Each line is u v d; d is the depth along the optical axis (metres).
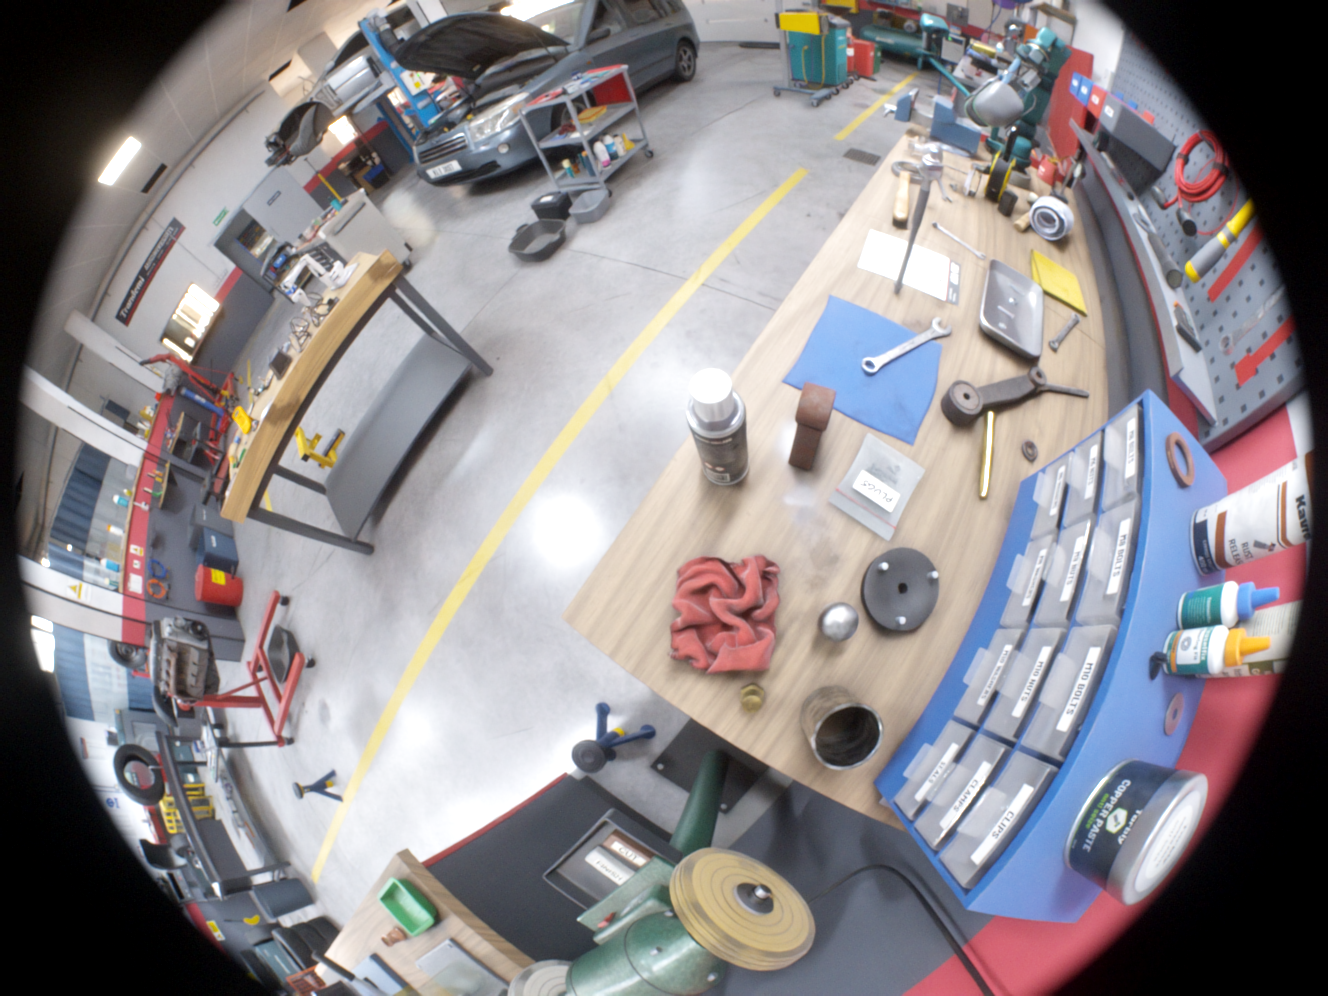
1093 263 0.491
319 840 1.151
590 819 0.924
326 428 2.278
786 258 1.808
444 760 1.294
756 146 2.336
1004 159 0.510
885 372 0.535
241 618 1.958
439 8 1.672
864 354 0.552
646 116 3.002
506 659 1.413
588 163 2.120
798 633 0.447
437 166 2.384
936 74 3.020
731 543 0.505
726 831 1.015
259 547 2.128
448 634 1.502
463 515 1.686
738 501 0.522
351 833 1.172
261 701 1.451
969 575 0.413
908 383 0.520
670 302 1.844
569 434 1.698
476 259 2.471
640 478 1.555
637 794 1.131
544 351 1.913
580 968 0.210
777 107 2.645
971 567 0.415
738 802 1.054
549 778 1.205
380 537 1.774
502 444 1.767
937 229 0.618
